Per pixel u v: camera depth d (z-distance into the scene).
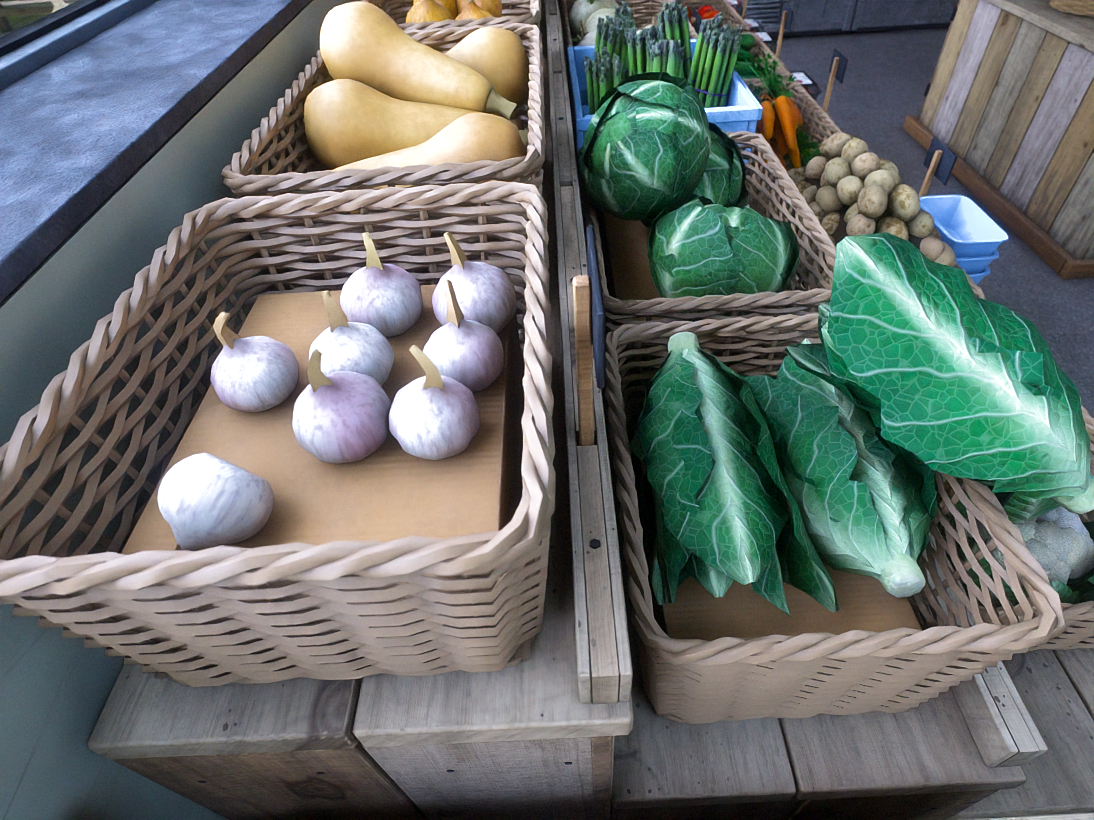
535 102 0.557
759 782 0.464
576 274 0.563
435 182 0.480
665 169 0.646
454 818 0.486
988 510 0.416
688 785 0.465
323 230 0.464
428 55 0.628
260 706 0.346
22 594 0.242
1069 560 0.590
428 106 0.626
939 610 0.468
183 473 0.293
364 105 0.601
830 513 0.437
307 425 0.330
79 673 0.356
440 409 0.331
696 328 0.571
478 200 0.453
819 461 0.455
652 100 0.636
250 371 0.363
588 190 0.693
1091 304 1.998
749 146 0.874
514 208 0.456
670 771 0.472
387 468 0.351
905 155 2.809
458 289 0.399
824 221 0.918
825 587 0.449
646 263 0.807
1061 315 1.966
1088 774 0.550
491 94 0.637
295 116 0.613
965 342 0.375
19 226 0.345
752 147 0.868
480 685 0.349
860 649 0.355
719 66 0.918
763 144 0.837
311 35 0.758
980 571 0.426
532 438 0.272
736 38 0.901
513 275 0.493
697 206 0.628
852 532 0.427
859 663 0.379
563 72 0.953
